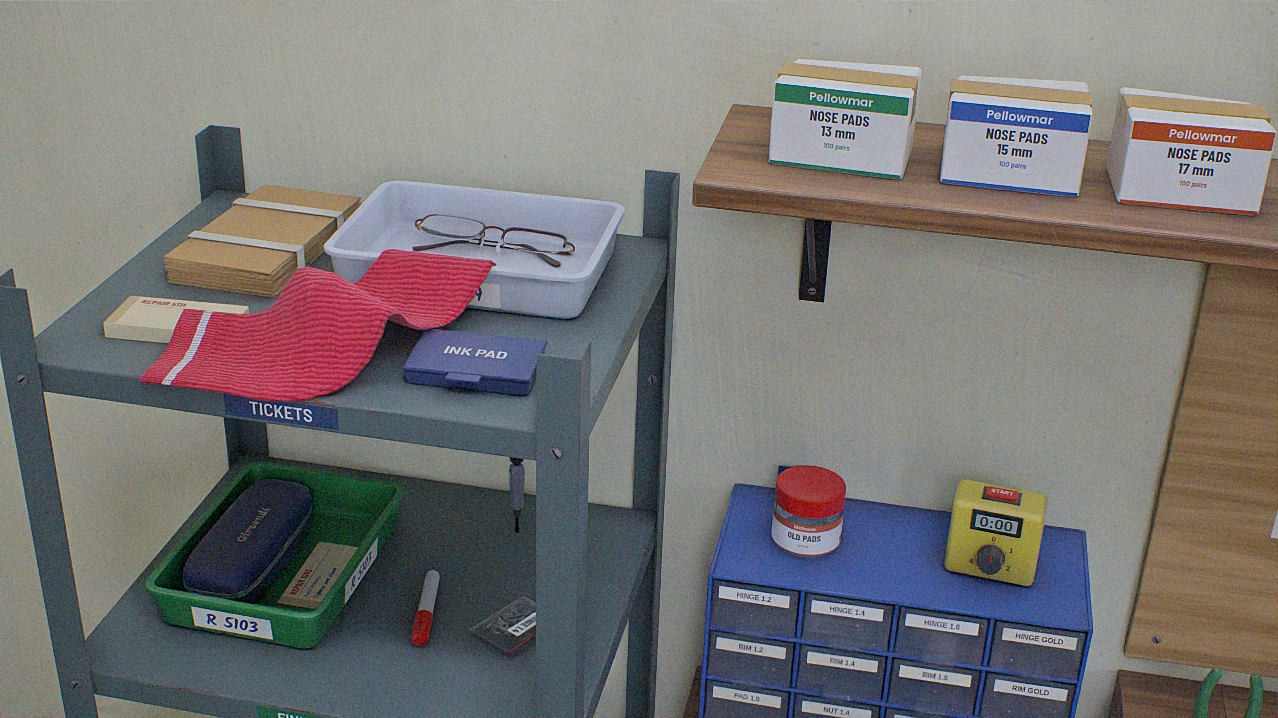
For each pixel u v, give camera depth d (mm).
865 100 1121
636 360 1422
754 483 1454
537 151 1349
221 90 1385
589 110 1322
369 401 1080
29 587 1709
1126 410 1344
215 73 1379
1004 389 1359
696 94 1296
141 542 1644
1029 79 1161
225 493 1406
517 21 1300
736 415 1426
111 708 1767
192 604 1276
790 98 1135
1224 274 1257
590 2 1280
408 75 1342
